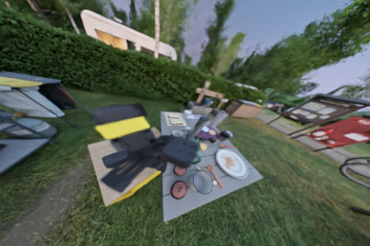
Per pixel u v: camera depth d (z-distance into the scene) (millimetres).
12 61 1265
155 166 152
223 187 357
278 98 19765
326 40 2291
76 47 1286
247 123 3083
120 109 103
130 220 559
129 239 500
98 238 475
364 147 5243
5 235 420
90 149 486
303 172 1482
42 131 797
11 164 570
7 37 1088
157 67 1677
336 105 2272
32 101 736
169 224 586
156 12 1263
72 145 861
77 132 991
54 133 897
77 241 454
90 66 1504
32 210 496
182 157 92
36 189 566
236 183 388
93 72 1534
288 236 699
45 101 799
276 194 995
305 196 1078
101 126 96
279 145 2167
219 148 571
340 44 2141
